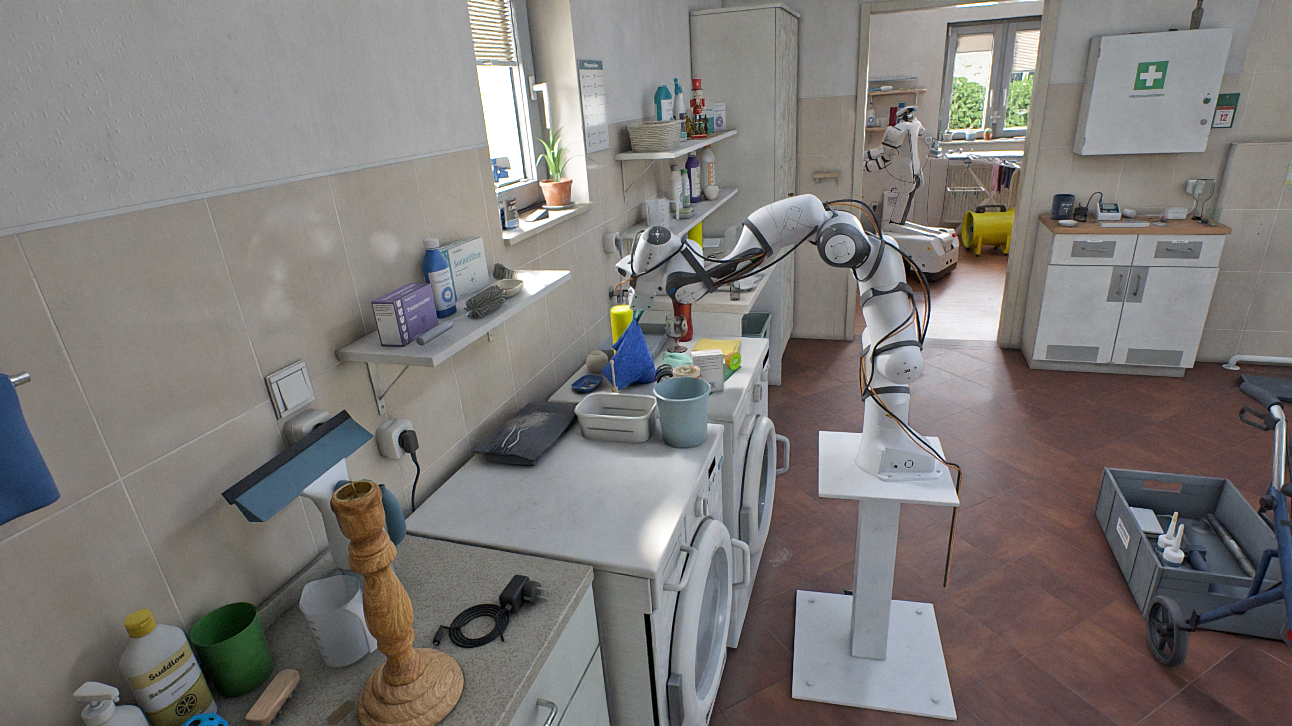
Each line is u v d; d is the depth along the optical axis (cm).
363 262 132.0
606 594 129.4
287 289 115.2
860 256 153.0
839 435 198.5
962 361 409.4
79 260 84.5
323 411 119.6
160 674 89.1
